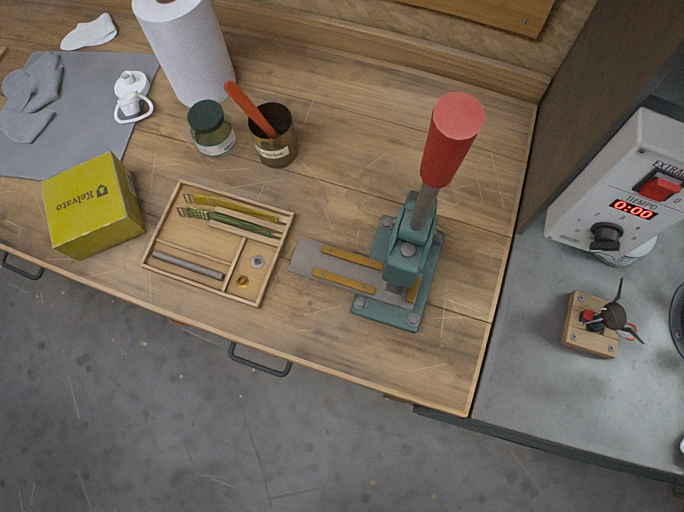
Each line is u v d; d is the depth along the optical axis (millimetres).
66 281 1700
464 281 762
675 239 781
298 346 731
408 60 878
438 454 1501
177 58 735
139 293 760
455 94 236
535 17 684
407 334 735
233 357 832
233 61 910
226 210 789
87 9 976
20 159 842
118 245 787
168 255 763
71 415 1541
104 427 1530
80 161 836
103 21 943
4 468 1473
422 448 1508
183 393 1570
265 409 1553
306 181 821
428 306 749
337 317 745
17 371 1589
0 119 855
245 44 923
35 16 980
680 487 1432
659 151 409
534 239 783
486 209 801
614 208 524
